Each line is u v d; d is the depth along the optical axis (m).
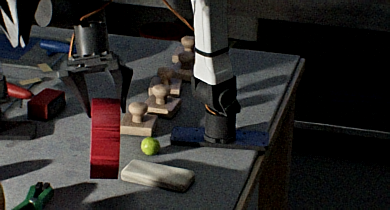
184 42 2.442
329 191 3.713
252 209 3.577
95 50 1.721
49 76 2.363
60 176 1.911
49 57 2.475
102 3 1.745
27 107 2.130
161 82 2.273
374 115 3.865
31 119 2.142
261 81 2.369
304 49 4.343
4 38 2.570
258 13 3.655
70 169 1.938
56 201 1.823
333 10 3.580
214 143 2.036
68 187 1.872
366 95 4.007
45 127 2.107
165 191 1.868
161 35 4.052
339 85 4.131
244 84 2.350
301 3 3.600
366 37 4.252
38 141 2.046
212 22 1.914
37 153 1.996
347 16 3.576
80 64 1.713
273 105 2.243
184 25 4.440
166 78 2.261
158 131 2.104
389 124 3.793
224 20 1.932
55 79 2.347
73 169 1.938
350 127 3.759
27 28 1.580
